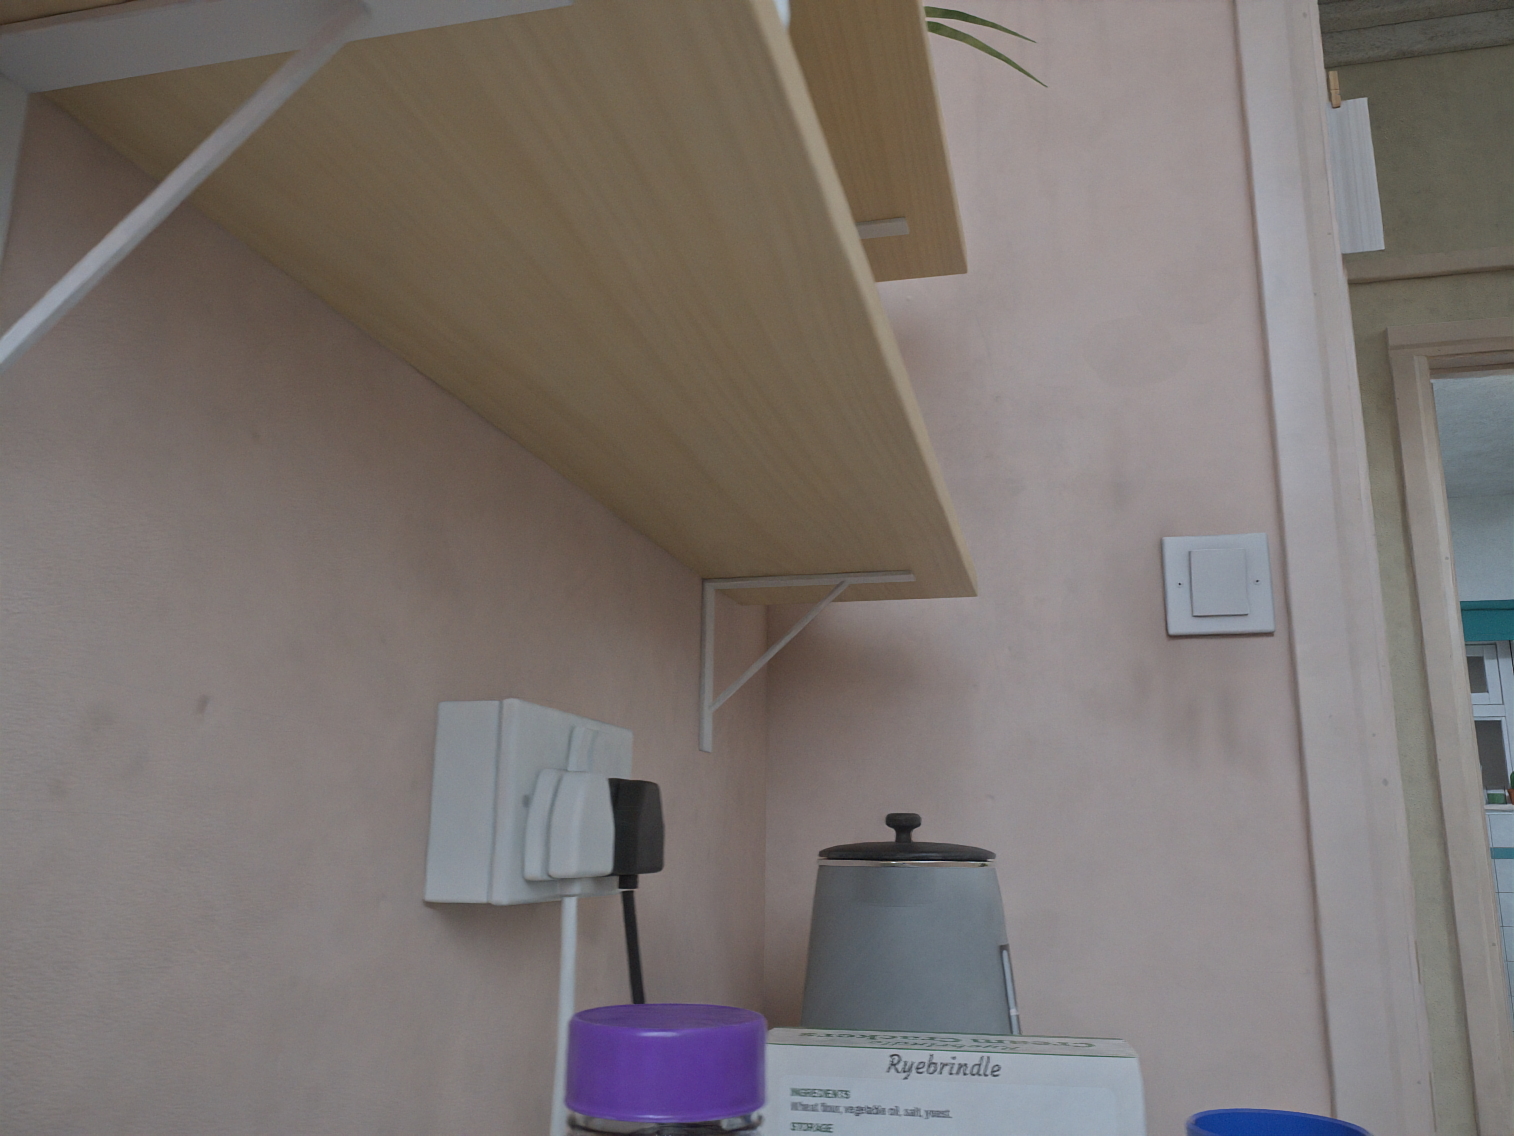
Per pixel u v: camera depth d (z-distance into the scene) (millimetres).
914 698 1081
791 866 1074
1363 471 1033
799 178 370
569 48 311
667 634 842
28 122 330
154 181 375
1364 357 2438
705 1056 367
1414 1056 920
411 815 505
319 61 290
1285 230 1079
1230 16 1155
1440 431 5103
